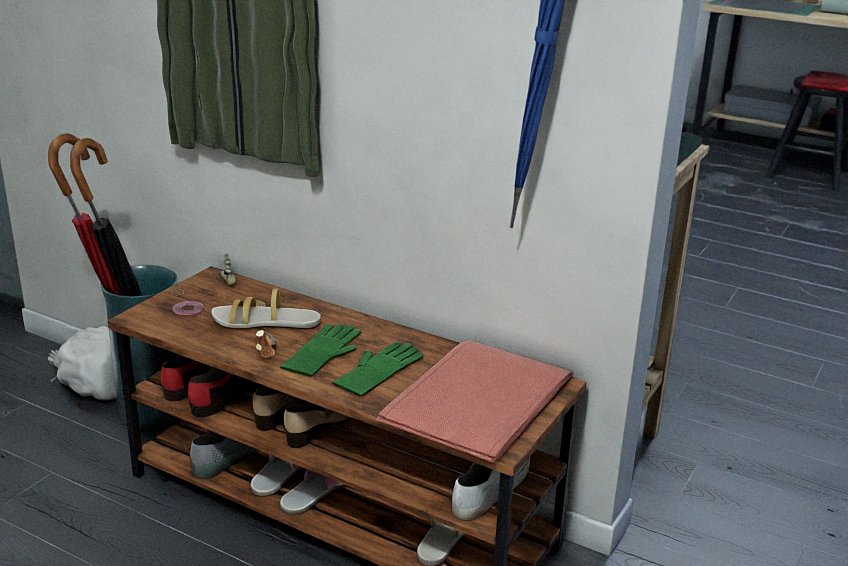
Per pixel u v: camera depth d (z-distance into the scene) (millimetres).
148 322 2407
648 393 2648
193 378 2417
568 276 2175
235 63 2362
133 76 2623
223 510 2502
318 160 2360
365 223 2408
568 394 2170
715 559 2392
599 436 2288
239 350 2300
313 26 2217
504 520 2010
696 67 5463
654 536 2459
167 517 2473
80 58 2700
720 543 2444
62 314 3163
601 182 2054
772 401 3026
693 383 3106
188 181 2662
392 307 2462
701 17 5354
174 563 2328
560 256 2167
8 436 2759
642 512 2540
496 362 2245
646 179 2002
